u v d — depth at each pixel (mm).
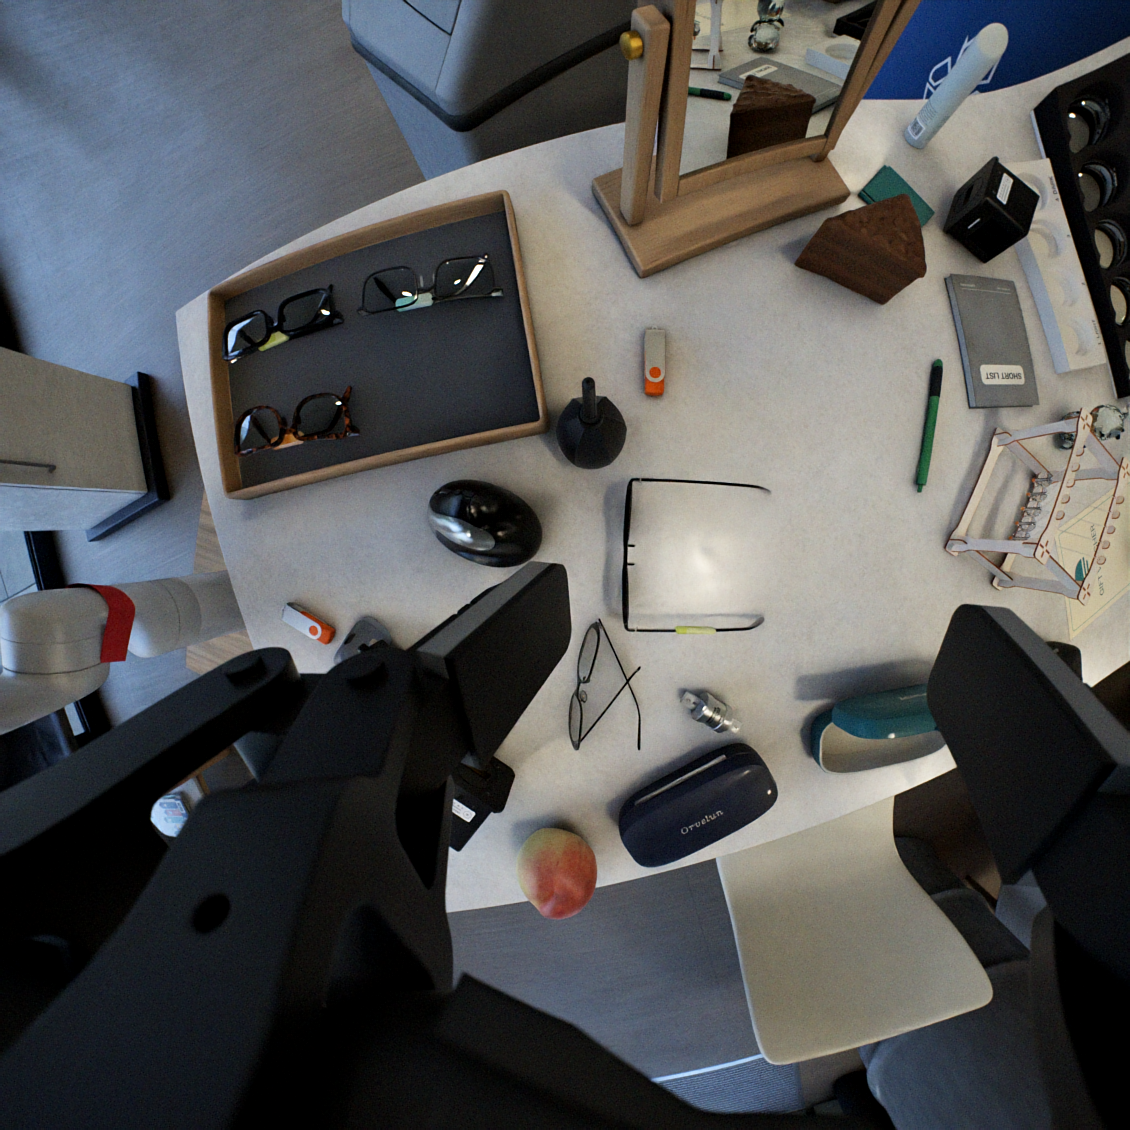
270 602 377
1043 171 294
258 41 973
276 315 344
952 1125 514
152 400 1106
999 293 321
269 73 986
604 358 349
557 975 1257
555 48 413
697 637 369
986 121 308
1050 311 314
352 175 1029
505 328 341
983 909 821
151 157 1019
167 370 1095
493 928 1241
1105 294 305
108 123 1009
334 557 371
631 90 199
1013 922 867
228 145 1016
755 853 700
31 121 1016
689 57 174
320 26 966
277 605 377
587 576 367
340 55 979
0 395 660
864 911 586
